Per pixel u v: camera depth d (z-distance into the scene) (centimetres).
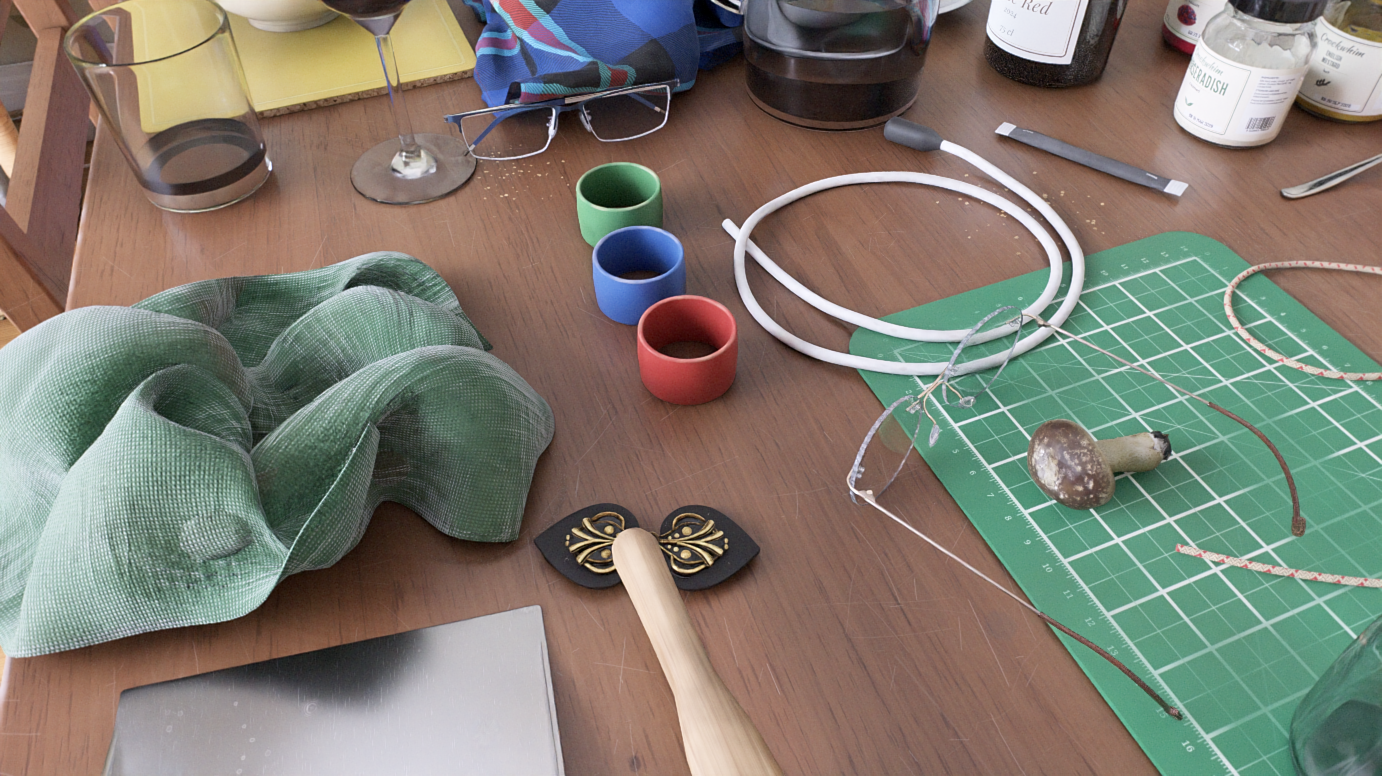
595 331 48.2
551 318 48.9
